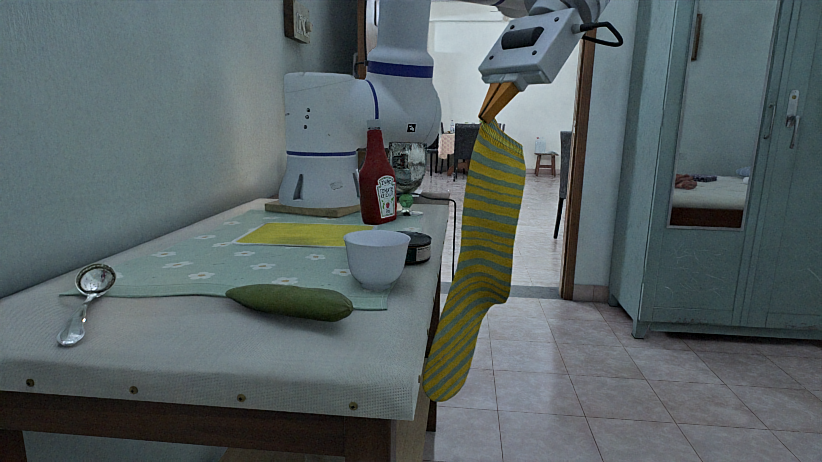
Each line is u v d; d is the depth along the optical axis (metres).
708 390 2.004
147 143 0.912
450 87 9.558
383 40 1.160
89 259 0.781
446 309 0.672
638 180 2.493
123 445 0.879
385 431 0.484
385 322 0.560
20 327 0.531
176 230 0.991
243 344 0.499
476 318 0.700
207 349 0.488
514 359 2.231
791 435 1.725
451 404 1.872
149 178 0.922
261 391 0.449
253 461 1.145
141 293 0.628
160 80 0.943
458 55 9.423
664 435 1.711
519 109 9.519
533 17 0.641
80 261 0.762
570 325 2.611
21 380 0.472
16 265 0.653
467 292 0.681
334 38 2.150
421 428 1.277
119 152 0.839
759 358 2.284
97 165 0.790
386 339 0.517
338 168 1.135
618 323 2.648
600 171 2.806
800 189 2.221
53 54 0.698
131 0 0.854
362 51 1.902
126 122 0.853
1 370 0.472
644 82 2.463
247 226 1.014
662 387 2.020
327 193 1.118
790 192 2.227
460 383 0.709
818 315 2.327
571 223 2.877
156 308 0.587
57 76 0.706
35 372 0.468
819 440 1.700
